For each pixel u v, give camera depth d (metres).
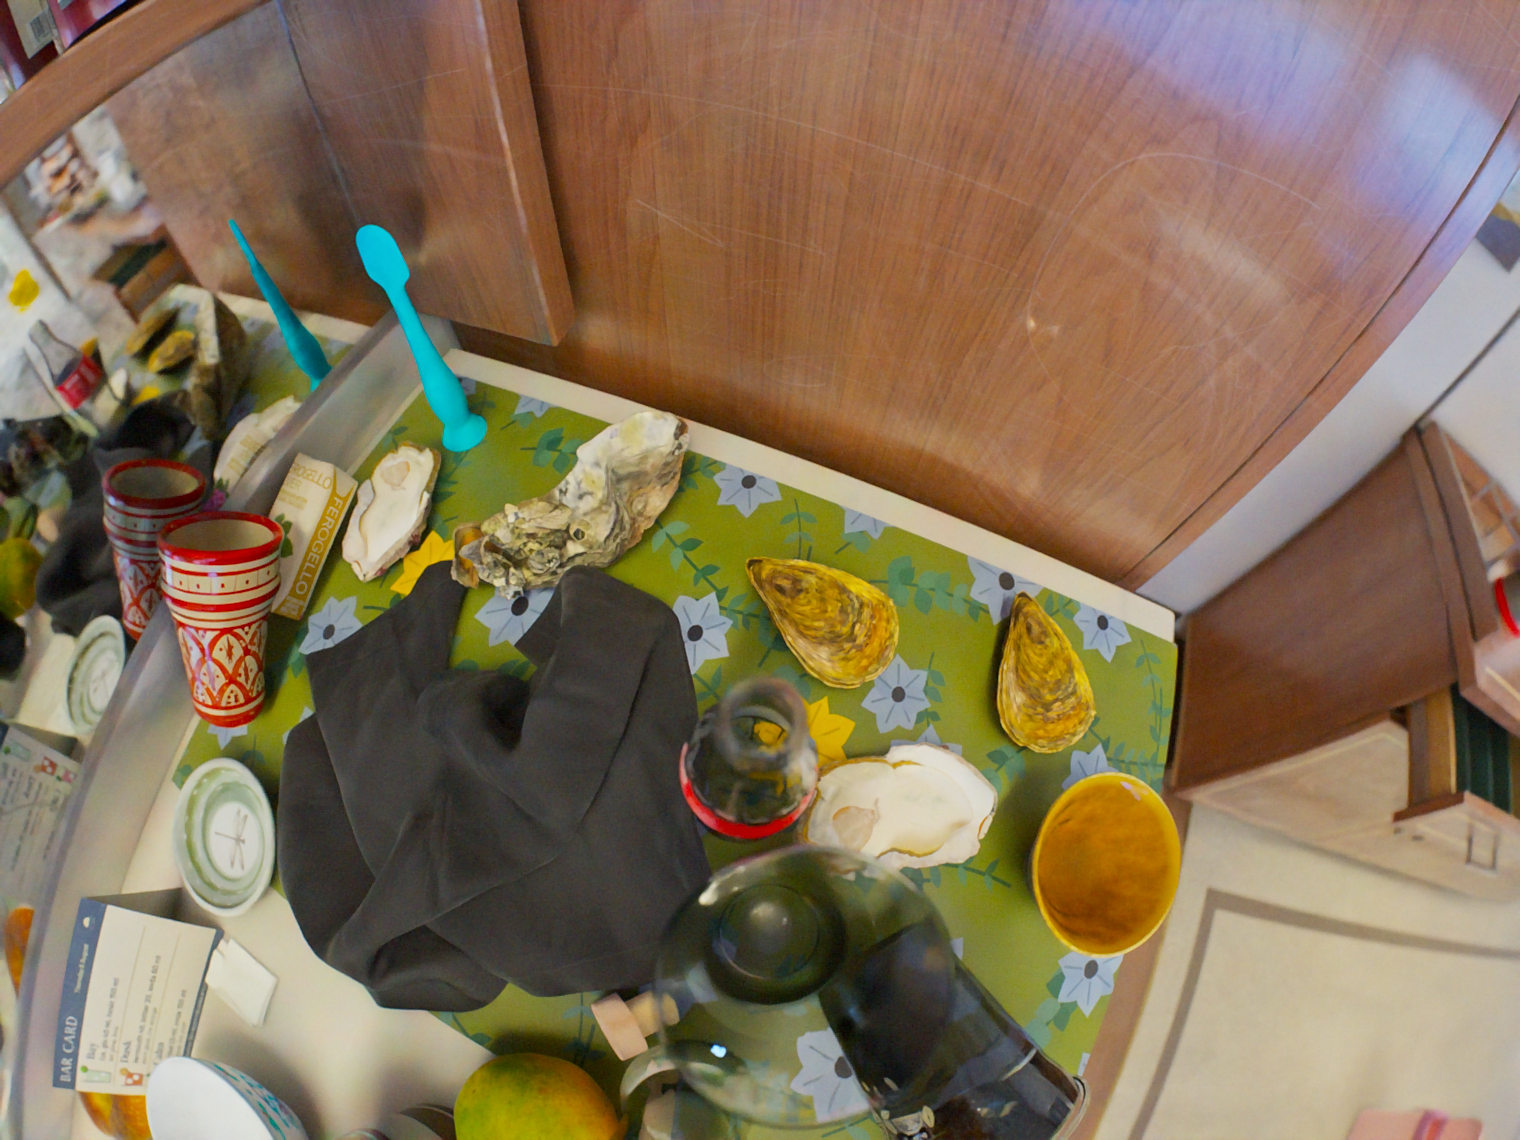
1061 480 0.341
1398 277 0.134
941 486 0.396
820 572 0.331
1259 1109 0.745
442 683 0.285
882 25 0.170
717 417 0.432
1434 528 0.507
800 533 0.371
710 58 0.206
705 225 0.292
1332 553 0.769
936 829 0.274
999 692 0.308
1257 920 0.999
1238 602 1.051
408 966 0.222
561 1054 0.231
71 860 0.185
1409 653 0.525
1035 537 0.396
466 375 0.428
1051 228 0.217
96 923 0.150
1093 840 0.272
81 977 0.131
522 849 0.266
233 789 0.265
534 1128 0.168
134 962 0.167
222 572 0.232
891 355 0.321
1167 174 0.169
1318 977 0.896
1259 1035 0.852
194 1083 0.158
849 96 0.203
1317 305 0.171
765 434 0.427
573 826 0.267
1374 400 0.595
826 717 0.319
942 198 0.229
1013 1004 0.247
